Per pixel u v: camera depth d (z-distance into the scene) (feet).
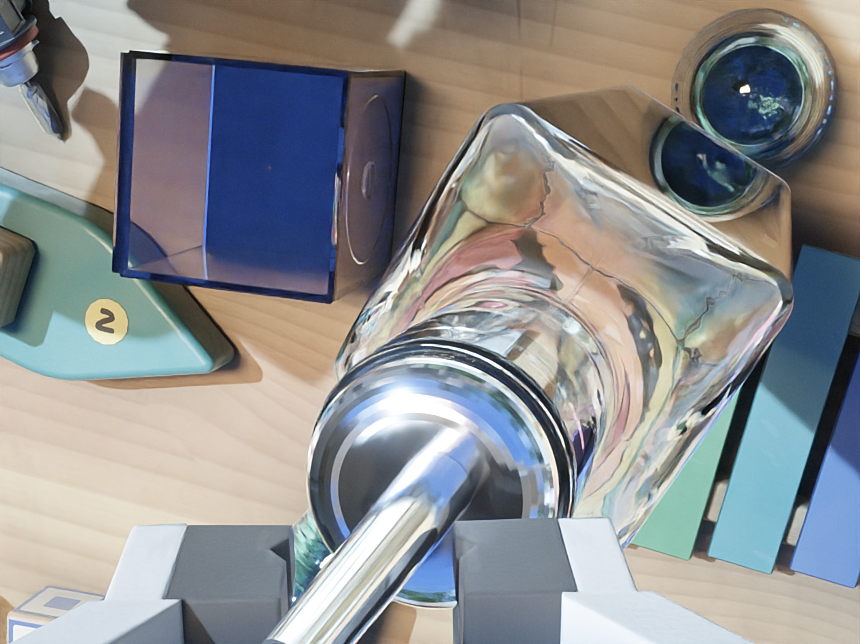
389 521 0.405
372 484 0.475
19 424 1.927
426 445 0.467
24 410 1.921
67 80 1.818
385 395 0.470
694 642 0.347
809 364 1.603
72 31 1.804
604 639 0.364
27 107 1.837
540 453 0.465
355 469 0.475
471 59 1.695
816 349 1.599
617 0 1.644
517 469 0.463
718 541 1.665
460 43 1.695
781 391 1.616
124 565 0.393
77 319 1.776
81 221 1.754
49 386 1.905
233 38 1.757
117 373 1.779
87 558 1.941
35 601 1.898
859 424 1.603
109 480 1.911
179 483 1.888
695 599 1.756
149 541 0.408
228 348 1.808
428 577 0.476
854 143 1.614
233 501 1.875
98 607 0.369
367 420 0.471
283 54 1.747
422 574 0.477
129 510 1.913
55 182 1.848
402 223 1.752
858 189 1.622
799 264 1.586
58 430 1.915
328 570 0.369
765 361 1.617
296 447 1.840
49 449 1.923
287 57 1.746
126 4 1.781
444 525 0.434
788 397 1.616
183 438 1.874
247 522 1.876
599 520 0.421
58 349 1.789
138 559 0.397
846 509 1.624
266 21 1.744
